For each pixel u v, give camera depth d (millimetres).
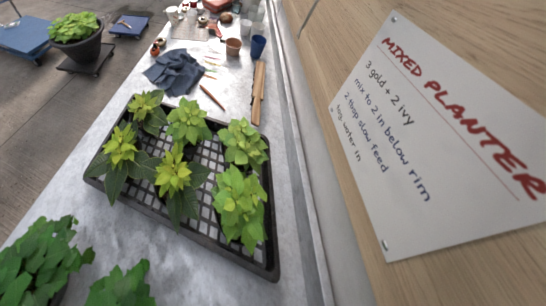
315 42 523
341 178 335
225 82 848
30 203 1054
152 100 620
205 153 603
